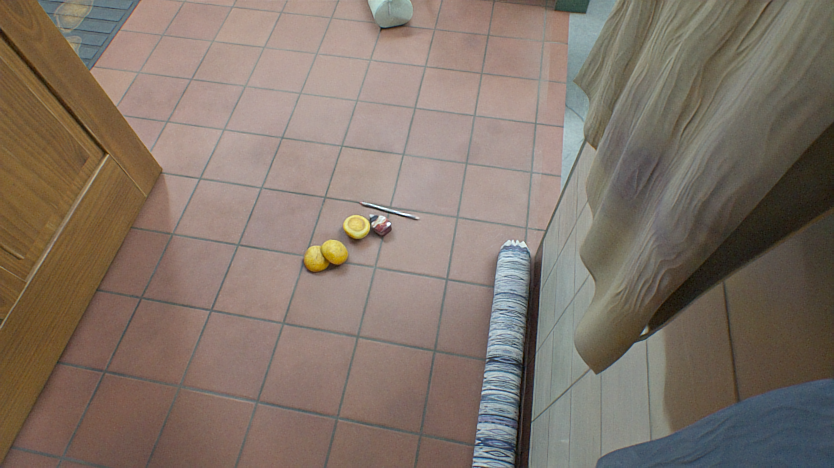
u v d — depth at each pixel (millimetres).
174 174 1559
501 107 1673
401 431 1171
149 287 1368
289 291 1354
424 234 1435
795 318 291
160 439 1173
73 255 1257
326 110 1682
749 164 183
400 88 1726
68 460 1154
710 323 386
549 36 1844
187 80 1765
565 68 1759
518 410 1141
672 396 430
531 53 1801
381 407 1199
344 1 1968
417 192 1508
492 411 1117
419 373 1238
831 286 267
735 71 217
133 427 1187
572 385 770
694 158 224
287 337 1290
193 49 1845
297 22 1910
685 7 288
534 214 1462
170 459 1151
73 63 1168
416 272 1375
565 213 1043
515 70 1759
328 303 1335
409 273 1374
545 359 1015
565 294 921
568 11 1907
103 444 1170
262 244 1428
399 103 1691
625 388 544
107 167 1325
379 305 1329
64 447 1168
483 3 1946
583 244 412
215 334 1298
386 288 1353
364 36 1863
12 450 1167
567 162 1554
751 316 334
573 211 965
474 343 1273
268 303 1338
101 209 1327
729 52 222
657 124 282
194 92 1735
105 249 1365
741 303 348
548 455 859
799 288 291
